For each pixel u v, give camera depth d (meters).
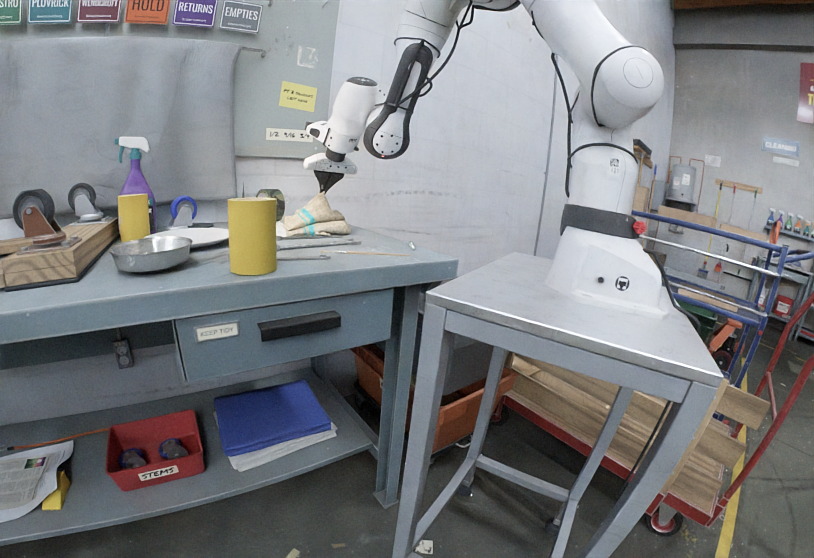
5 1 0.353
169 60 0.686
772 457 1.009
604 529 0.367
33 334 0.288
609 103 0.369
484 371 1.084
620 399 0.694
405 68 0.566
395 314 0.837
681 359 0.293
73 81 0.556
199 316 0.444
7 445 0.574
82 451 0.683
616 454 0.939
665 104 3.462
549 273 0.540
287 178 1.110
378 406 1.293
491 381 0.891
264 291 0.489
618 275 0.447
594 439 1.021
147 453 0.761
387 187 1.365
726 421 1.143
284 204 1.031
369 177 1.301
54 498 0.495
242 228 0.463
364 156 1.258
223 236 0.722
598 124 0.443
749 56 2.590
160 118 0.735
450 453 1.257
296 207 1.164
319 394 1.193
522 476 0.907
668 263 4.287
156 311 0.396
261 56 0.894
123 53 0.605
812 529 0.590
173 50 0.685
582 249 0.461
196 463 0.732
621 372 0.326
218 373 0.485
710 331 1.772
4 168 0.505
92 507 0.537
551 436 1.361
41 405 0.742
